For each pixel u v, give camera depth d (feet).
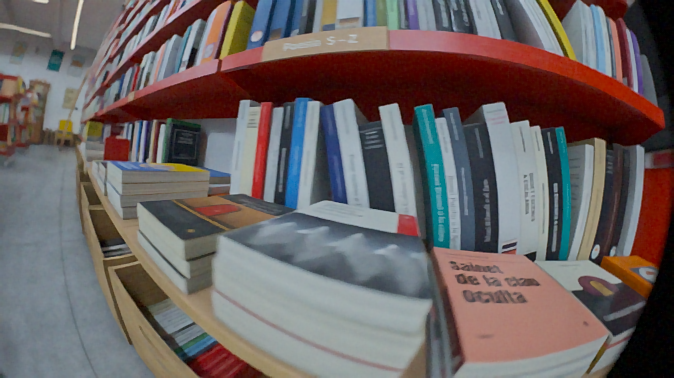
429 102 1.349
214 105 2.434
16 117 3.017
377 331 0.269
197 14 1.971
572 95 0.507
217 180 1.807
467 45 0.615
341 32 0.862
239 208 0.986
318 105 1.184
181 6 2.001
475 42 0.595
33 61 7.171
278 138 1.350
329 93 1.731
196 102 2.641
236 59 1.206
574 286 0.209
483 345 0.201
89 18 8.524
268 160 1.380
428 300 0.247
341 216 0.771
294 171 1.242
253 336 0.388
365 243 0.508
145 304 1.133
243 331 0.404
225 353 0.957
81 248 1.986
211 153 2.476
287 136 1.277
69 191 3.823
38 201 2.360
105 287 1.105
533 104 0.882
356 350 0.280
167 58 1.911
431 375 0.239
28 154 5.455
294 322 0.345
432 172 0.890
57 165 5.840
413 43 0.729
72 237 2.093
